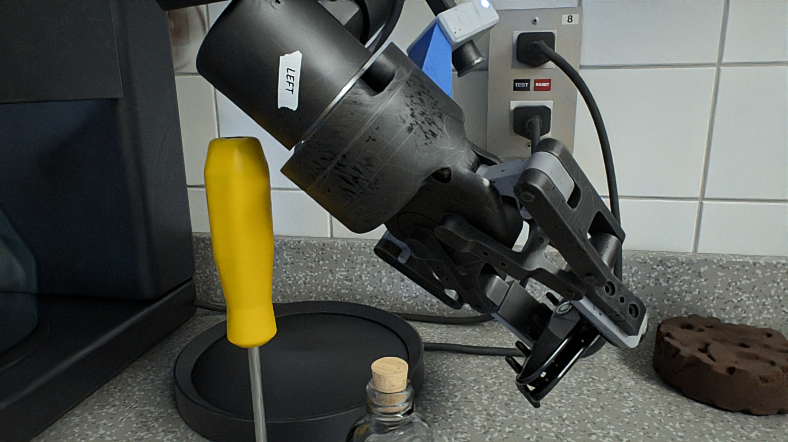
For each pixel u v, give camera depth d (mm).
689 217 469
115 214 429
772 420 349
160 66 442
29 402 328
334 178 216
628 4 437
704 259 447
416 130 212
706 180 459
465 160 219
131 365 429
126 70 405
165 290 459
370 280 509
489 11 273
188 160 545
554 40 390
